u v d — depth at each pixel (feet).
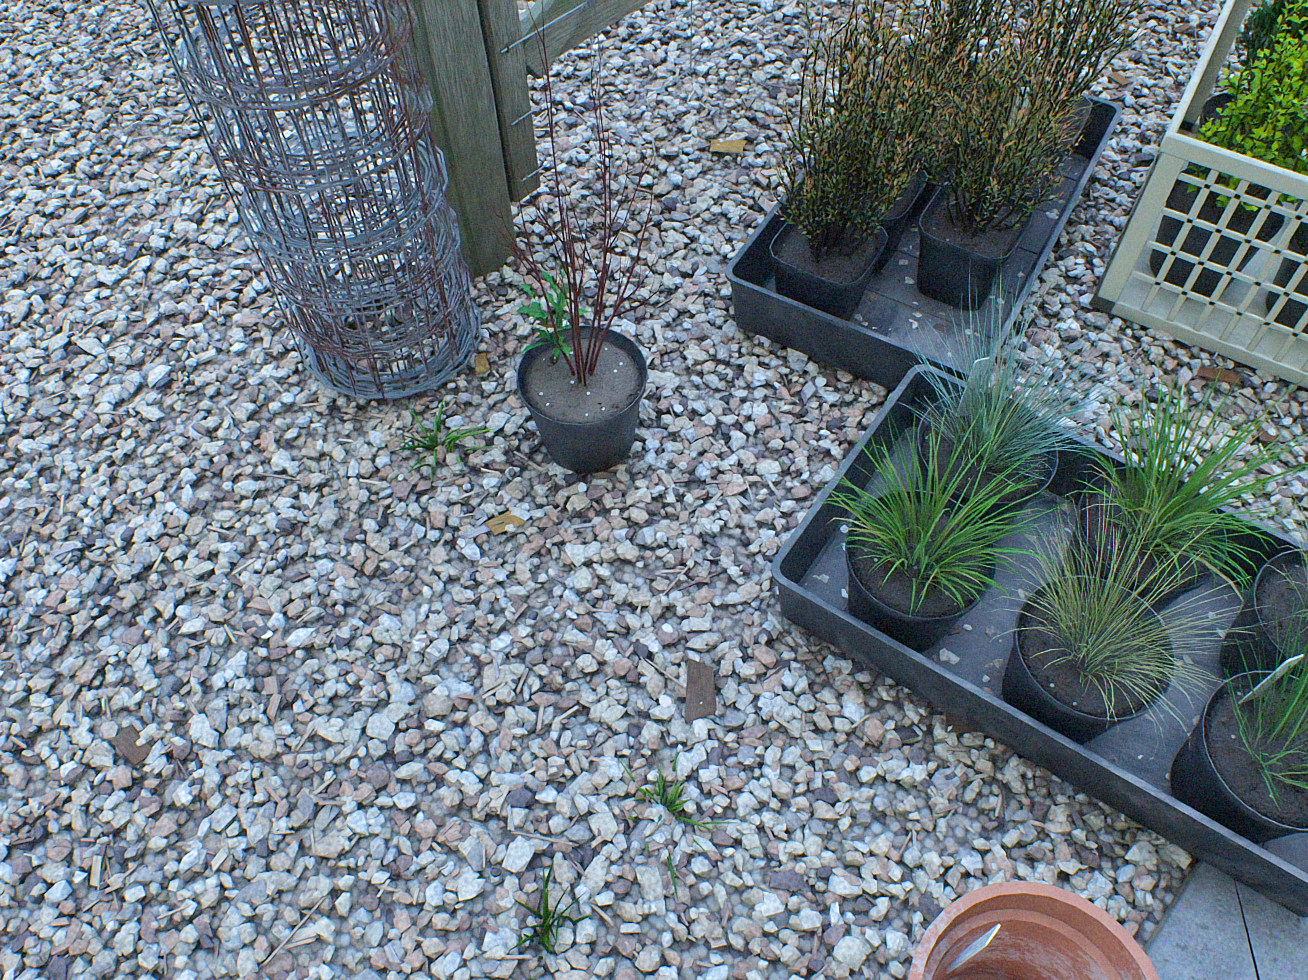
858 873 2.723
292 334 3.570
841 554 3.239
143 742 2.921
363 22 2.628
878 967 2.585
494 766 2.916
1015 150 3.290
